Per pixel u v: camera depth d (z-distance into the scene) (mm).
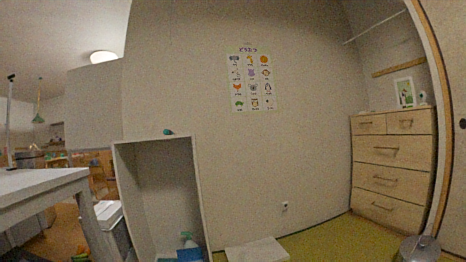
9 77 363
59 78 2416
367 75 1349
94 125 1534
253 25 1165
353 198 1237
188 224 1043
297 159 1218
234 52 1134
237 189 1133
